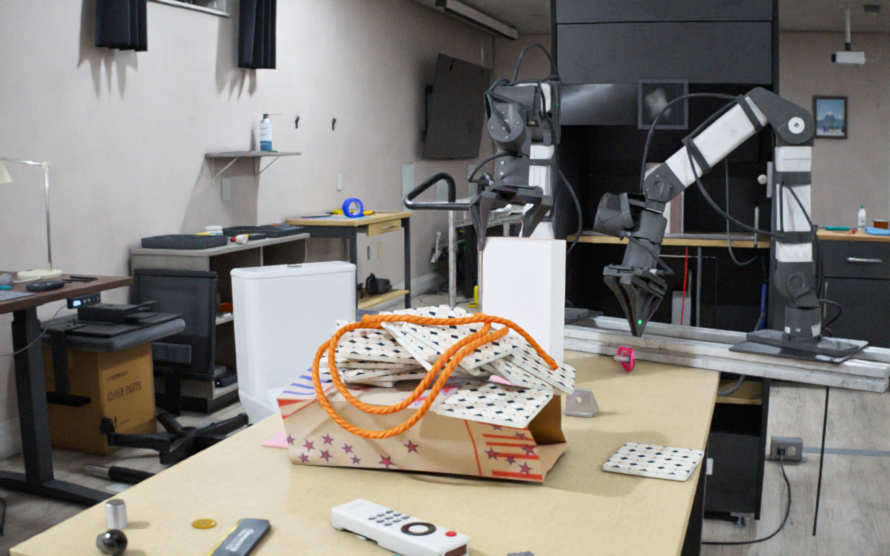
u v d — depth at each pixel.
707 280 3.285
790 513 2.817
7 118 3.301
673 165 1.546
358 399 1.064
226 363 4.498
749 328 3.240
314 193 5.789
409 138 7.278
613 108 2.665
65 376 3.286
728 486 2.694
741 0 2.508
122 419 3.500
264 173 5.194
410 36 7.202
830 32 8.286
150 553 0.843
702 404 1.375
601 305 3.401
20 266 3.417
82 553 0.833
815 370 1.483
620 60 2.640
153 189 4.224
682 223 2.909
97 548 0.847
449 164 8.212
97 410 3.387
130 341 3.340
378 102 6.671
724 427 3.311
